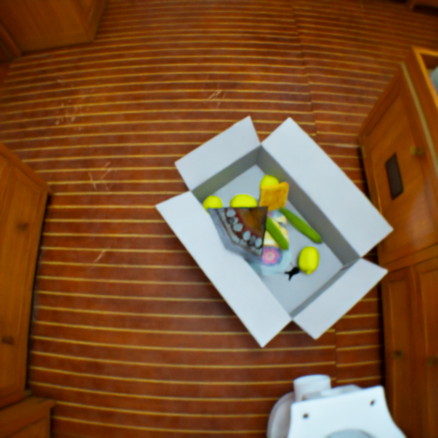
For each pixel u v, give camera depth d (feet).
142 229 3.663
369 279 2.744
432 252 2.301
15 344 2.810
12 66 4.616
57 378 3.108
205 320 3.336
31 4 3.840
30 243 3.198
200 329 3.305
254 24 4.795
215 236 3.046
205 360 3.200
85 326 3.305
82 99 4.300
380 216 2.954
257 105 4.219
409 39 4.802
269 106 4.215
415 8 5.105
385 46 4.702
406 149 2.708
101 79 4.418
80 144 4.047
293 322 3.320
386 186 3.140
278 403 2.993
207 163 3.224
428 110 2.282
